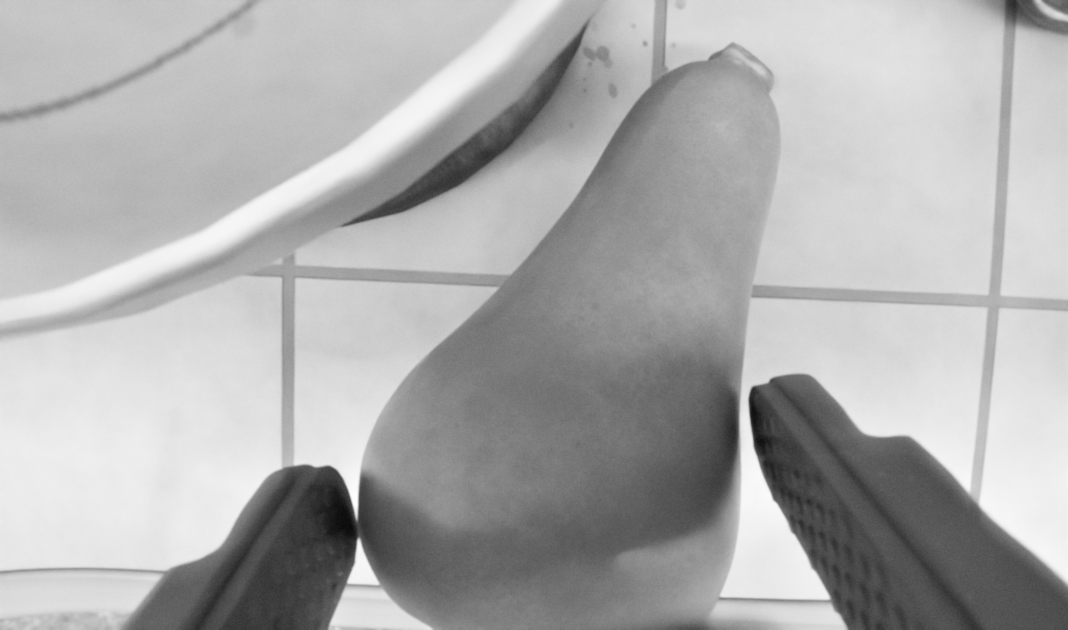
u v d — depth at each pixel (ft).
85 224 0.203
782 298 0.613
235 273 0.236
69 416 0.613
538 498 0.294
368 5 0.199
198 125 0.201
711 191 0.370
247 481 0.620
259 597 0.272
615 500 0.301
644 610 0.311
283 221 0.208
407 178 0.233
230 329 0.609
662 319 0.341
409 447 0.325
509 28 0.202
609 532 0.298
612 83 0.596
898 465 0.263
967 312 0.616
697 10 0.592
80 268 0.204
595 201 0.382
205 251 0.207
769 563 0.633
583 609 0.299
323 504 0.350
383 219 0.603
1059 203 0.610
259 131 0.201
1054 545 0.635
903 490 0.247
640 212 0.364
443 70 0.202
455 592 0.298
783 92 0.599
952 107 0.602
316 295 0.608
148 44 0.199
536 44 0.211
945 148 0.605
